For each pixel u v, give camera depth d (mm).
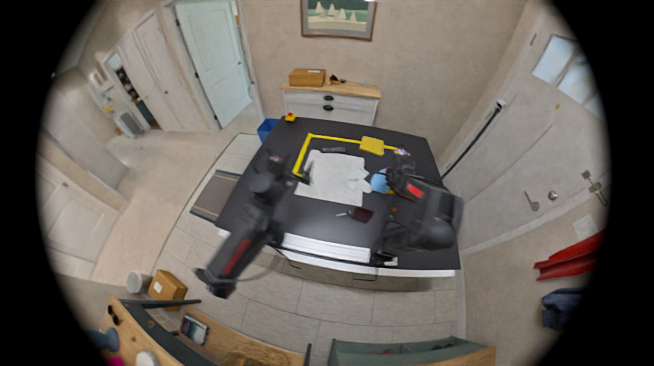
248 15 890
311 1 782
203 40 1351
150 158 1921
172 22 847
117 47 828
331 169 876
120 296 448
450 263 532
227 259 310
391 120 1552
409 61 1027
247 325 806
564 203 272
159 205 1382
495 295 551
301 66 1273
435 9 626
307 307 941
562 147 302
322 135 1074
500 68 701
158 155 1966
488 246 775
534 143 500
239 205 717
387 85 1261
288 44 1110
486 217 890
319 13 857
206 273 282
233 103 2441
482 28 570
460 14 574
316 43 1078
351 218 695
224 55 1828
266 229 481
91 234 705
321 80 1138
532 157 523
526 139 564
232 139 2159
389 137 1089
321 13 856
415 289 993
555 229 301
